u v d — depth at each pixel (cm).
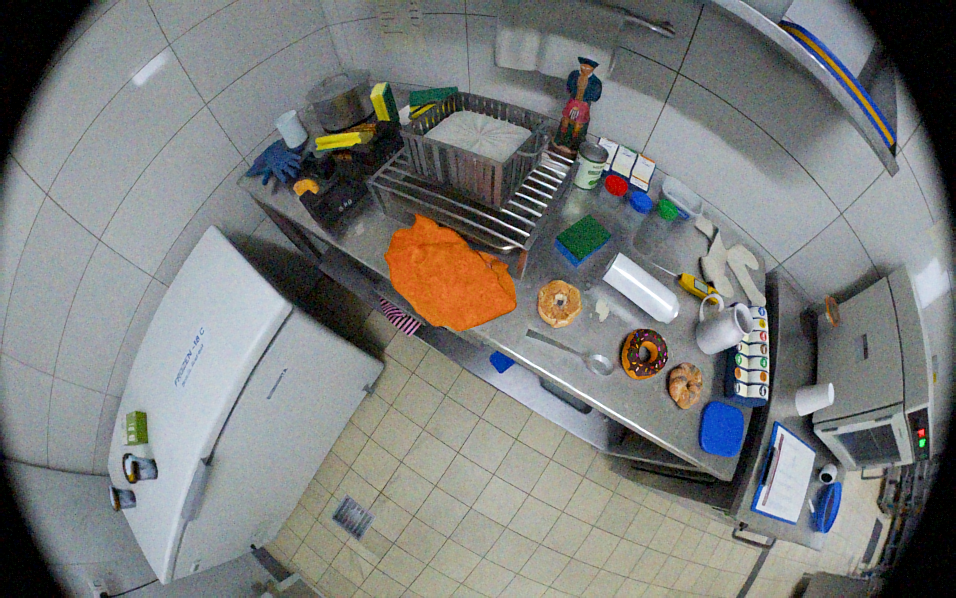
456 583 98.4
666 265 55.5
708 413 42.3
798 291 51.2
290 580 85.8
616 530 103.8
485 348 120.2
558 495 113.6
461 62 67.4
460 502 114.7
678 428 43.1
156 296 64.4
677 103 44.1
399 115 78.7
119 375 51.4
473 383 134.8
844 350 28.9
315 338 75.8
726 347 41.8
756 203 47.4
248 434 62.0
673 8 23.9
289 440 83.7
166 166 48.1
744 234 57.3
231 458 57.1
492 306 53.1
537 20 40.6
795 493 29.3
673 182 60.5
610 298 53.2
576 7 33.0
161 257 61.5
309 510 111.8
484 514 112.2
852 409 20.4
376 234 60.7
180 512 37.7
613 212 61.0
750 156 39.7
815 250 38.2
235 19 34.2
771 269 56.4
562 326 49.9
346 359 97.6
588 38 39.0
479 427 127.3
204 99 47.0
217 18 28.3
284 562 98.0
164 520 34.6
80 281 27.8
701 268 55.1
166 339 55.6
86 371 33.7
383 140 68.1
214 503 52.2
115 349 48.5
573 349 49.9
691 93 39.3
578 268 55.7
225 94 53.1
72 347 26.5
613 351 49.4
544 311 49.7
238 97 58.5
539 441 123.6
